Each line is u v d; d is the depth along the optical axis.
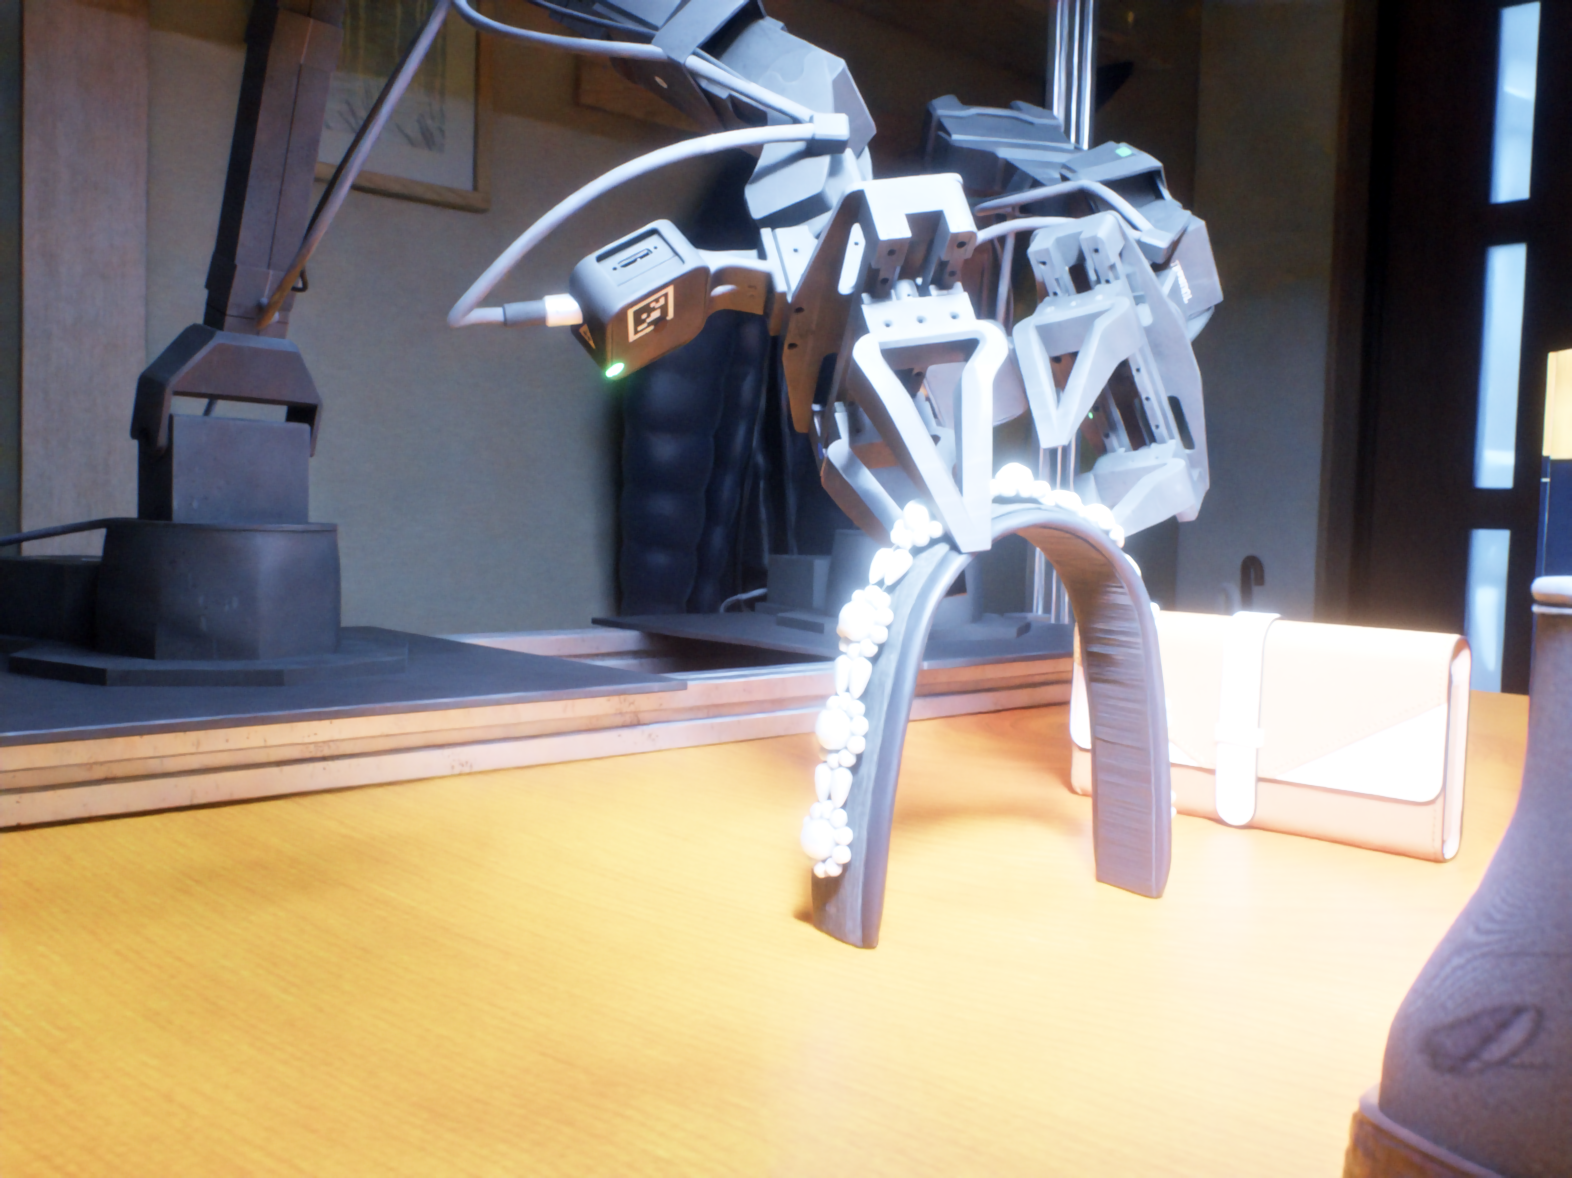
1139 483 0.646
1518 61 2.943
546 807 0.693
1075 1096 0.369
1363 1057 0.402
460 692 0.746
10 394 1.701
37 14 1.628
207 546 0.772
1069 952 0.490
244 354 0.803
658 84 0.632
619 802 0.710
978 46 2.684
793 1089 0.367
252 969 0.446
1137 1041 0.409
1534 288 2.904
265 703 0.686
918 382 0.559
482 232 2.050
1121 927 0.522
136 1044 0.383
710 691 0.881
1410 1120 0.286
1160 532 3.268
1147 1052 0.401
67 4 1.648
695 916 0.518
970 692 1.055
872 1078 0.376
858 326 0.510
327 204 0.658
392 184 1.927
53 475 1.667
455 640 1.077
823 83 0.566
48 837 0.604
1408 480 3.094
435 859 0.588
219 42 1.786
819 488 2.345
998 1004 0.436
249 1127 0.336
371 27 1.907
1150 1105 0.365
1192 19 3.233
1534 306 2.904
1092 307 0.623
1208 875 0.602
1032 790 0.774
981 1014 0.427
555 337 2.143
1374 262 3.113
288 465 0.843
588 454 2.196
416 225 1.980
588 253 2.174
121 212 1.701
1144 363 0.654
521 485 2.118
